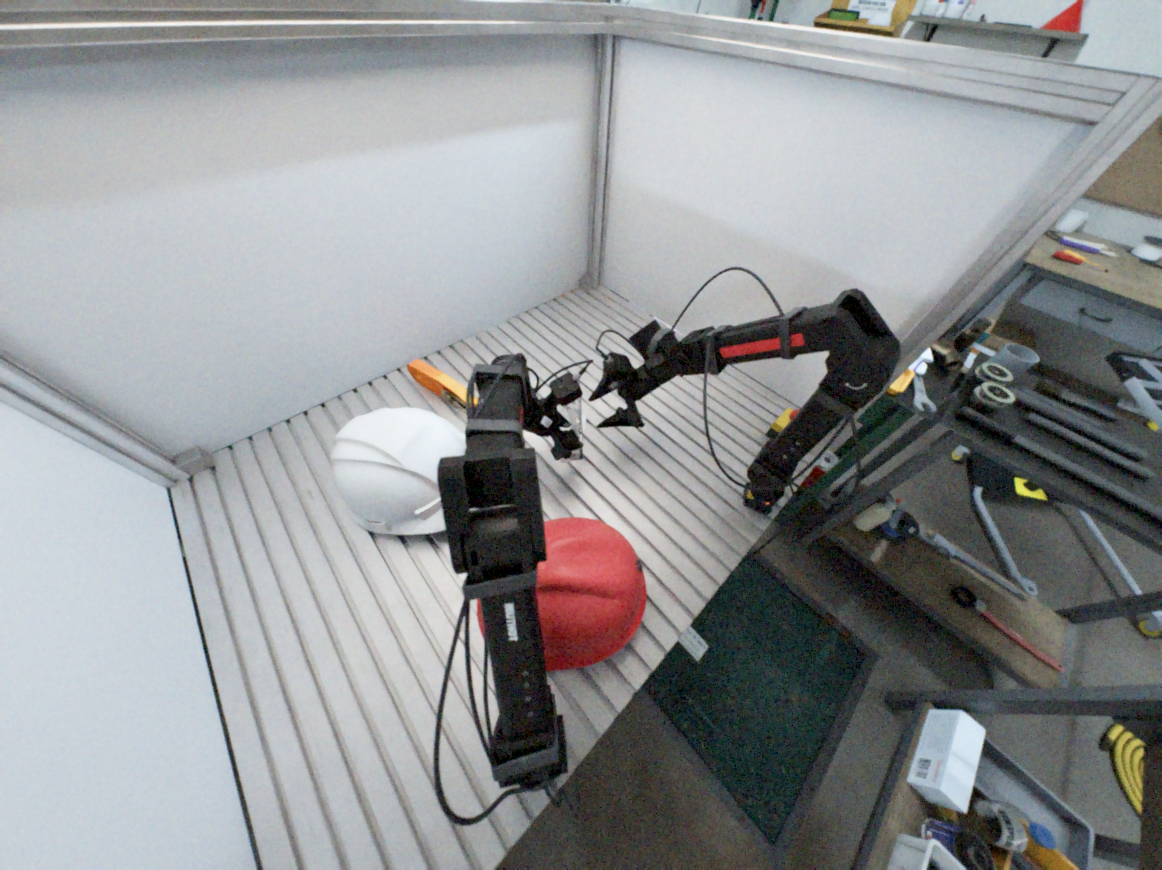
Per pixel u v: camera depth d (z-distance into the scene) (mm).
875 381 413
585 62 774
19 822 268
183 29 406
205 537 632
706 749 1132
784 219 708
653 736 1145
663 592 610
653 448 798
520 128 765
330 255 669
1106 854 882
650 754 1118
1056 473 825
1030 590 1408
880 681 1268
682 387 924
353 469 569
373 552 626
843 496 1512
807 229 688
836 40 505
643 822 1024
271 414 767
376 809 435
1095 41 1531
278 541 629
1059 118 428
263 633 544
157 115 450
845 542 1379
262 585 584
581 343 1014
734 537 678
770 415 879
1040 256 1585
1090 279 1510
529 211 900
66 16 360
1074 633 1216
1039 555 1596
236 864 384
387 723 486
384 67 567
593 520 577
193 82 454
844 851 1006
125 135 443
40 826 276
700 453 797
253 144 521
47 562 404
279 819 425
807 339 453
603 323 1088
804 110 600
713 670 1266
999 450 860
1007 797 934
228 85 474
